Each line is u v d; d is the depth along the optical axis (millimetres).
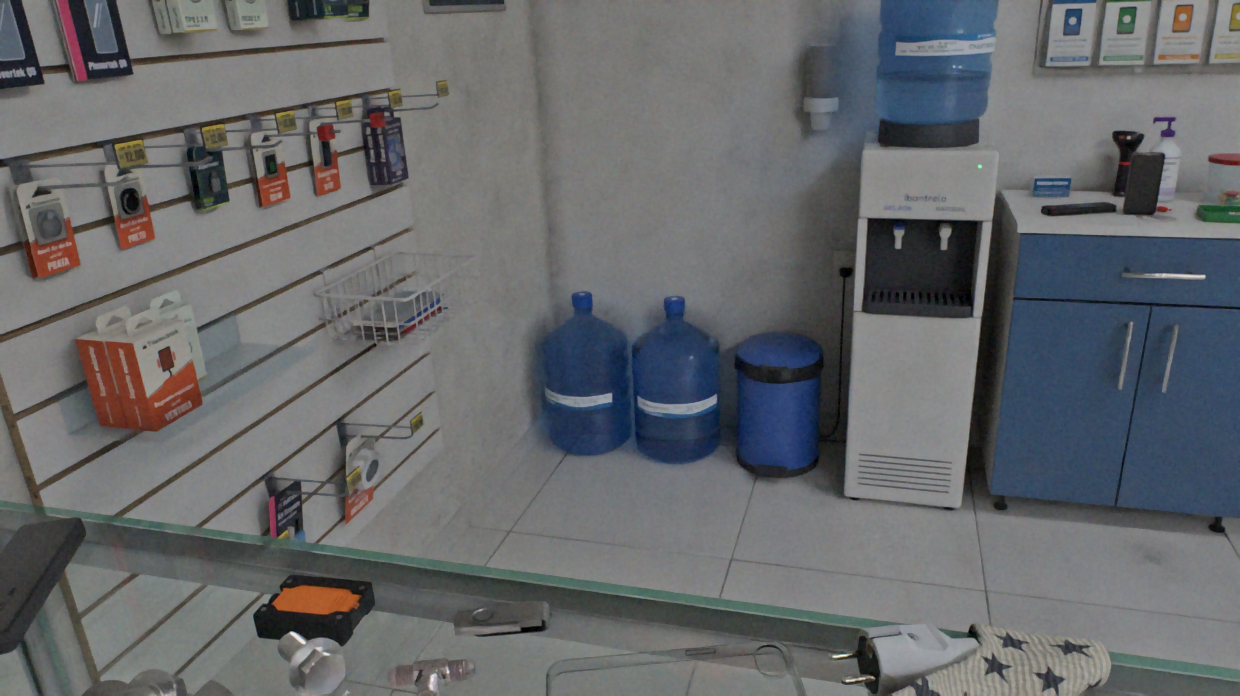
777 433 2544
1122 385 2098
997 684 468
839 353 2732
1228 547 2198
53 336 1142
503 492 2577
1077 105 2316
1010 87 2342
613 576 2179
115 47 1189
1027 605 2020
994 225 2478
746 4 2440
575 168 2741
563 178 2763
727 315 2784
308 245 1634
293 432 1626
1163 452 2171
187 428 1374
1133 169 2067
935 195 2105
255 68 1470
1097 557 2181
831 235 2608
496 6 2350
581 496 2541
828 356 2745
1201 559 2157
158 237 1297
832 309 2688
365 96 1776
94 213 1190
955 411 2284
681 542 2305
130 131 1237
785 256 2667
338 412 1758
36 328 1122
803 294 2695
